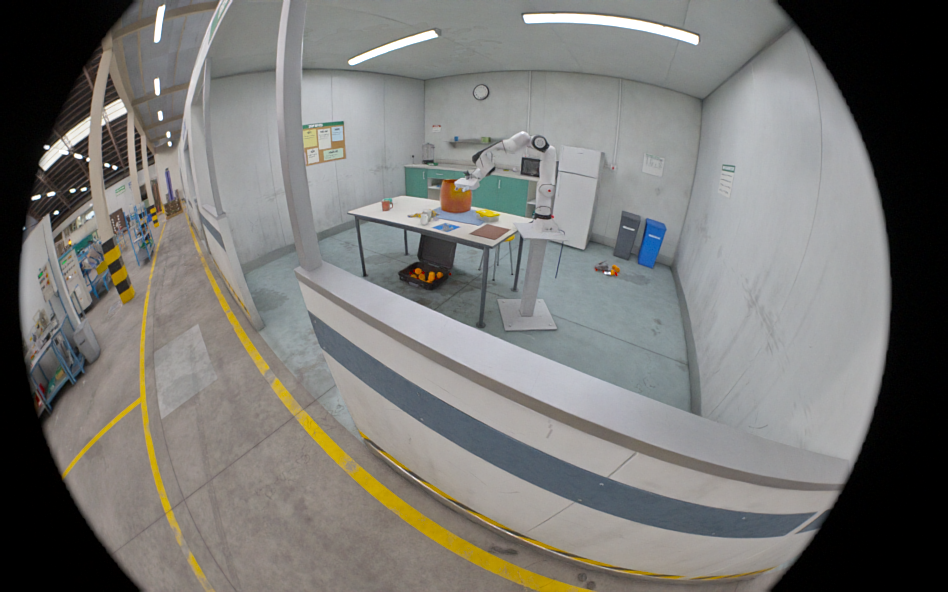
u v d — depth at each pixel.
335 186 3.781
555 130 3.547
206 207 1.956
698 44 0.763
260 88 2.132
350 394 0.913
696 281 2.114
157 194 11.380
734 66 0.753
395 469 1.165
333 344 0.748
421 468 0.889
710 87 1.463
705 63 1.043
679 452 0.249
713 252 1.765
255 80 2.012
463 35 2.036
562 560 0.725
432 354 0.460
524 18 1.405
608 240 3.872
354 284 0.626
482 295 2.062
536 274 2.094
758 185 0.920
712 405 1.079
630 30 1.164
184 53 2.236
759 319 0.837
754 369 0.762
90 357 0.989
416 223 2.150
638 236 3.541
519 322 2.246
